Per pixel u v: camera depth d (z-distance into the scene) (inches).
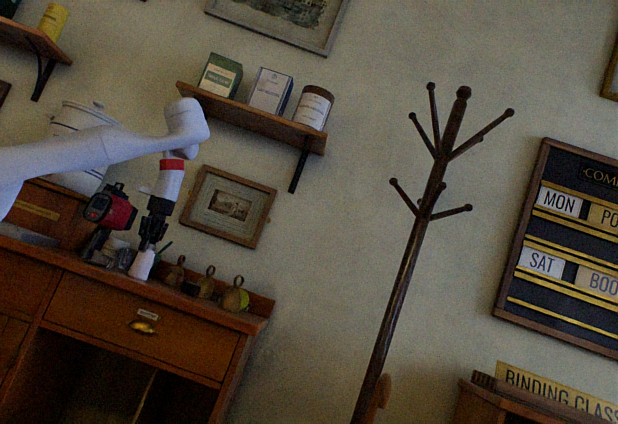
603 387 71.94
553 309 72.98
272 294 72.91
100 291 53.90
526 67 79.96
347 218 75.12
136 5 80.05
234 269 73.39
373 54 79.73
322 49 78.76
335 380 71.10
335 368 71.38
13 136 75.94
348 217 75.15
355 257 74.14
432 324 72.77
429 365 71.79
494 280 74.10
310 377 71.08
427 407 70.82
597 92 79.51
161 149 47.29
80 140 44.31
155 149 46.91
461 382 69.51
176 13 80.02
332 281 73.45
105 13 79.68
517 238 74.14
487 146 77.60
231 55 79.08
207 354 53.07
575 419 60.89
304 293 73.05
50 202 64.30
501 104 78.82
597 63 80.34
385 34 80.35
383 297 73.25
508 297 72.43
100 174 68.54
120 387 69.05
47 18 73.08
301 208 75.20
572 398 64.35
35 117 76.52
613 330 72.70
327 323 72.41
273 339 71.84
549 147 76.65
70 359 64.45
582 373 72.18
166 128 76.78
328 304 72.87
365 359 71.69
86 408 68.51
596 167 76.61
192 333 53.39
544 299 73.19
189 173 75.67
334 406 70.51
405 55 79.83
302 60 79.25
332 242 74.44
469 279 74.03
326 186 75.88
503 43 80.56
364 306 72.96
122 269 65.53
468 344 72.43
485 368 71.93
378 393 52.88
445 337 72.51
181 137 46.79
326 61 79.33
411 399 70.94
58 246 63.42
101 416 68.38
